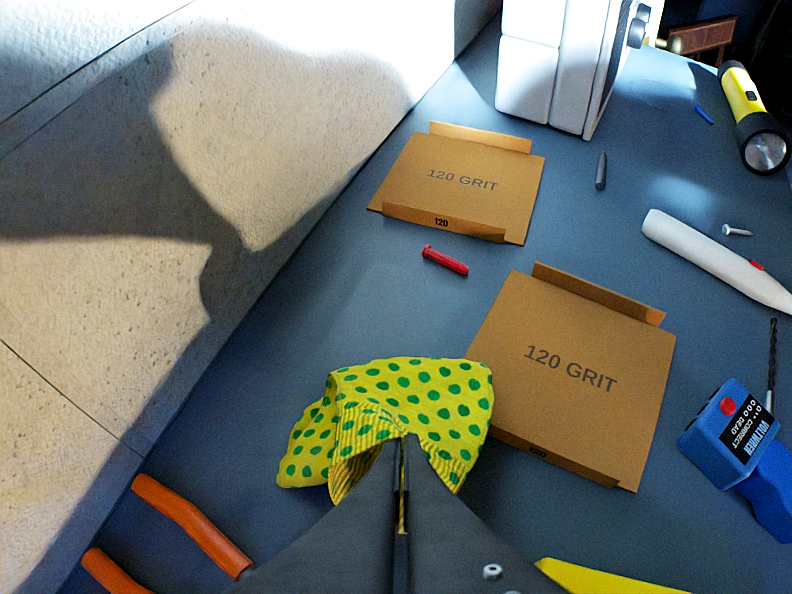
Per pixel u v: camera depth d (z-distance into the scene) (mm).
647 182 342
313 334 267
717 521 186
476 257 298
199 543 183
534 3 305
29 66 113
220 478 216
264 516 204
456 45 472
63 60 122
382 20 310
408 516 101
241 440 228
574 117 359
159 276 201
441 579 70
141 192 176
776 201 330
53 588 173
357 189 344
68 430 169
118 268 177
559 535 193
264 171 251
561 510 200
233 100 208
